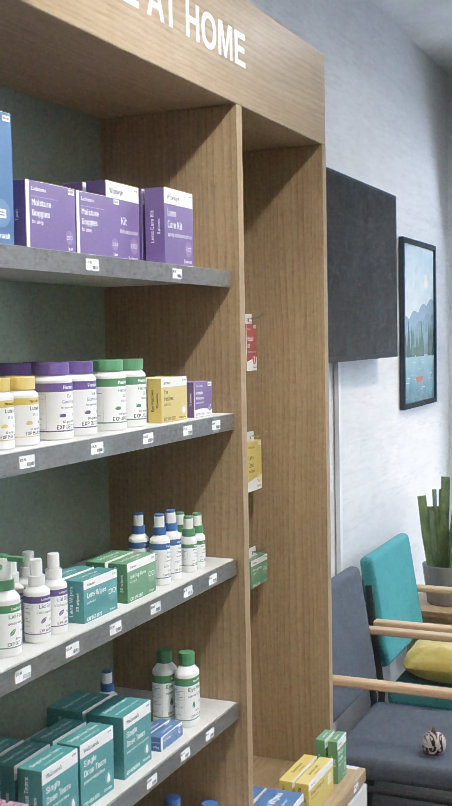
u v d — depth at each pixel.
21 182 1.430
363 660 3.266
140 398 1.720
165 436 1.747
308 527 2.461
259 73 2.061
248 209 2.475
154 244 1.798
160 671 1.915
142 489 2.087
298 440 2.459
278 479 2.484
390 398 4.042
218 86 1.890
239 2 1.972
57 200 1.497
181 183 2.016
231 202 1.977
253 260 2.477
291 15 3.069
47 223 1.475
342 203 3.253
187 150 2.007
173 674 1.927
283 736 2.517
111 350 2.097
